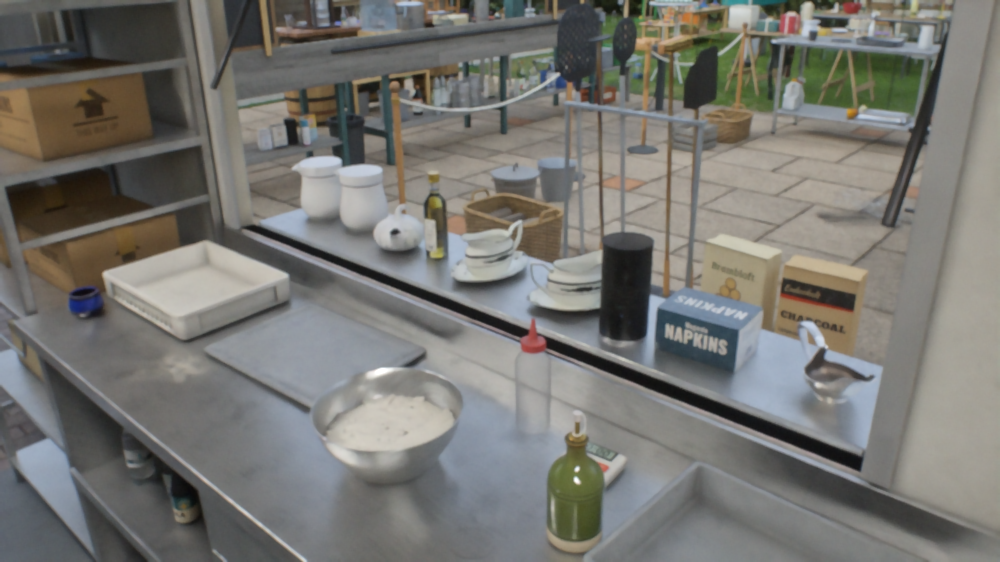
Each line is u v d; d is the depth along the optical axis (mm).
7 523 2537
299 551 1161
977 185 945
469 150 7069
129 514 1954
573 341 1558
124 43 2364
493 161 6714
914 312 1031
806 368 1384
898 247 4751
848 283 3104
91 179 2383
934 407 1063
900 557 1035
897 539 1143
